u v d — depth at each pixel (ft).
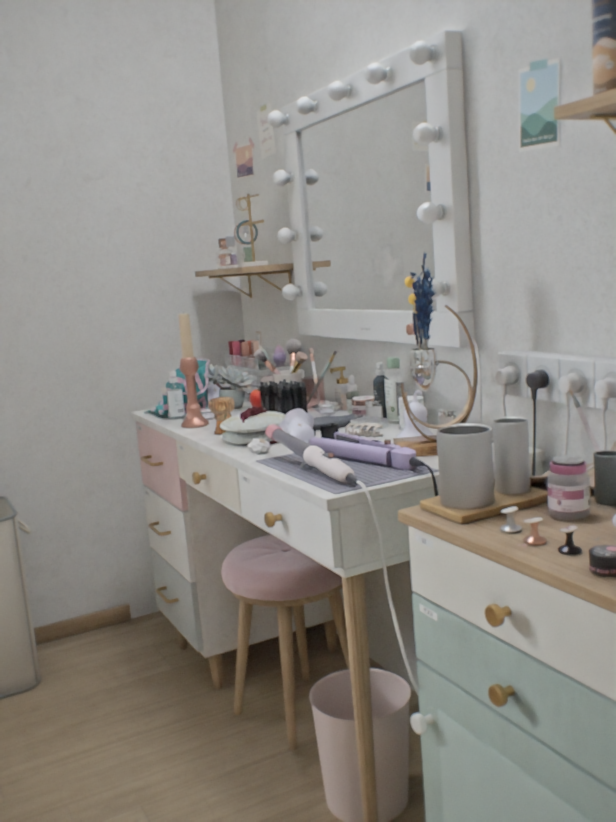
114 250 8.689
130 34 8.508
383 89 6.060
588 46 4.526
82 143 8.414
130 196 8.701
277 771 6.223
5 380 8.336
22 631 7.692
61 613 8.878
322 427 5.898
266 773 6.209
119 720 7.125
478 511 3.930
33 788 6.254
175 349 9.125
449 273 5.685
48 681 7.932
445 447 3.979
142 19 8.546
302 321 7.794
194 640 7.308
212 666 7.451
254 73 8.256
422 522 4.009
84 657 8.381
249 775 6.201
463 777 4.068
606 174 4.546
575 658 3.242
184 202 8.978
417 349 5.404
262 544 6.823
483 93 5.329
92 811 5.925
